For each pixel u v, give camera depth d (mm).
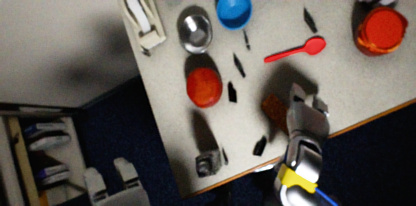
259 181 1553
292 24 685
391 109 632
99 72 1385
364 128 1460
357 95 647
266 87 690
